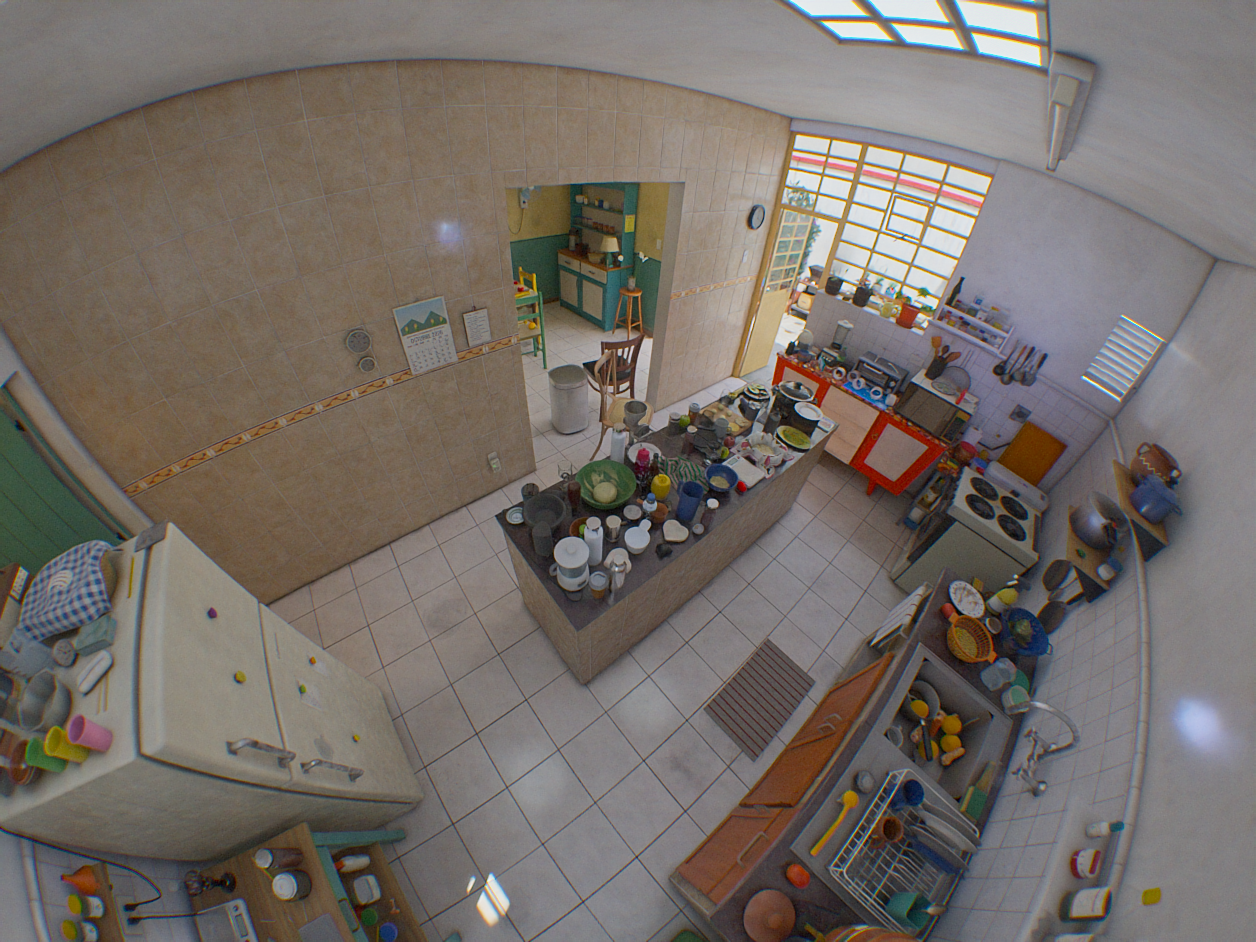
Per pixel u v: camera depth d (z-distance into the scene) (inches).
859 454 118.03
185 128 32.05
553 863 52.82
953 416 89.93
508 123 62.22
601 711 74.03
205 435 56.51
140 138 28.31
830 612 91.59
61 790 10.00
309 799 31.82
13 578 16.17
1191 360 38.99
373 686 66.79
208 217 41.01
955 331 91.40
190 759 18.04
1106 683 29.47
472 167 63.49
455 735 68.22
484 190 67.53
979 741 40.52
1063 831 17.25
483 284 79.21
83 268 30.70
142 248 36.18
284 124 41.05
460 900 46.46
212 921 18.83
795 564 102.53
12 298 23.39
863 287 112.11
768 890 30.10
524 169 69.74
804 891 29.86
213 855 25.09
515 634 85.55
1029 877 19.57
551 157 71.41
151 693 18.03
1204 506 26.09
